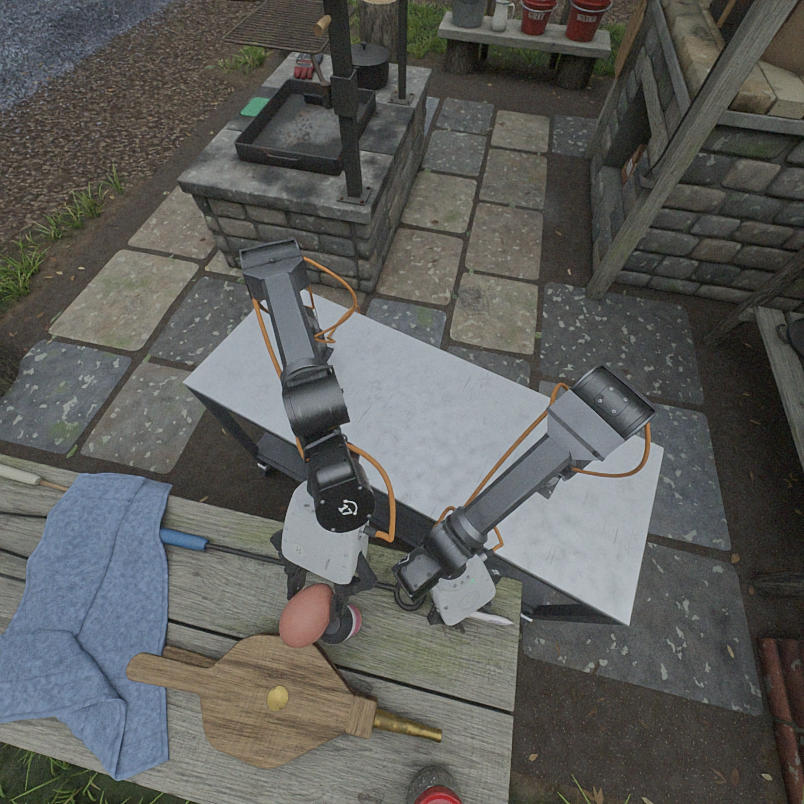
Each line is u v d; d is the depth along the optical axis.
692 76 1.390
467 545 0.491
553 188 2.492
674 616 1.292
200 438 1.558
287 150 1.725
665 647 1.247
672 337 1.898
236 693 0.599
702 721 1.155
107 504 0.785
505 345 1.841
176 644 0.693
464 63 3.215
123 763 0.609
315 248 1.792
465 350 1.818
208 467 1.499
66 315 1.849
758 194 1.572
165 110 2.829
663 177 1.449
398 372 0.945
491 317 1.926
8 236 2.112
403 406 0.898
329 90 1.275
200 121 2.770
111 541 0.756
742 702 1.182
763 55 1.429
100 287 1.944
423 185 2.463
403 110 1.956
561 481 0.819
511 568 1.151
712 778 1.093
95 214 2.205
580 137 2.818
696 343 1.885
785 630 1.283
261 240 1.834
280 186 1.607
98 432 1.556
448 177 2.515
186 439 1.553
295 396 0.383
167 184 2.387
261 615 0.719
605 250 1.957
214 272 2.023
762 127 1.359
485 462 0.835
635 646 1.246
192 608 0.721
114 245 2.102
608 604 0.706
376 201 1.612
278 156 1.600
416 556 0.545
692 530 1.435
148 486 0.836
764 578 1.319
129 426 1.573
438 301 1.969
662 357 1.834
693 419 1.671
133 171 2.445
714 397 1.732
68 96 2.892
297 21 1.505
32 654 0.652
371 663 0.688
